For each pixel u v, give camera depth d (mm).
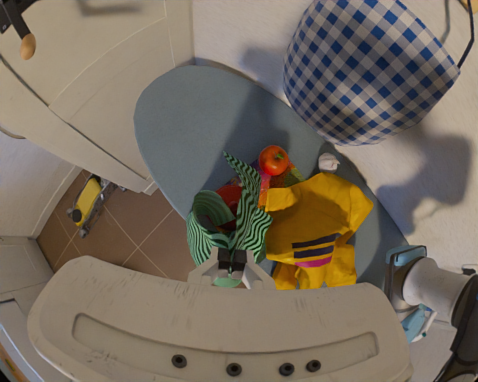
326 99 218
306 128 452
